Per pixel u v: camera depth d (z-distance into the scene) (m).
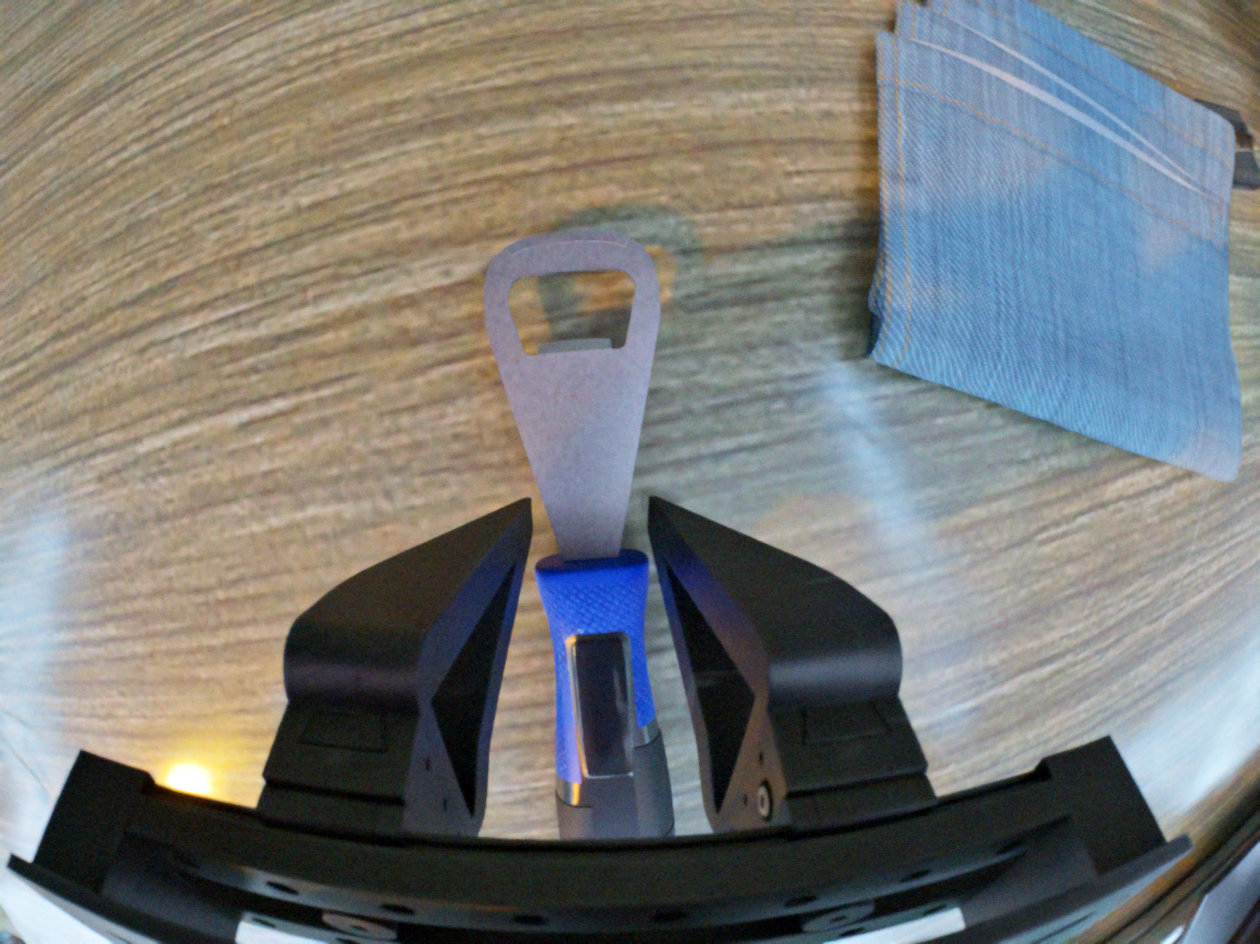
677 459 0.156
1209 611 0.173
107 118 0.138
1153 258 0.152
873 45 0.153
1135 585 0.169
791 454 0.158
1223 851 0.185
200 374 0.148
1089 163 0.149
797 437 0.158
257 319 0.148
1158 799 0.179
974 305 0.143
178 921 0.051
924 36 0.146
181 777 0.154
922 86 0.145
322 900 0.052
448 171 0.149
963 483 0.162
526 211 0.151
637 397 0.142
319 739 0.064
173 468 0.149
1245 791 0.188
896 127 0.145
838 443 0.159
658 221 0.153
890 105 0.145
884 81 0.146
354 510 0.153
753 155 0.153
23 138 0.134
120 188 0.141
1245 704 0.181
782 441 0.158
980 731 0.167
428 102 0.147
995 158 0.147
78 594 0.148
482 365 0.152
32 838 0.150
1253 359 0.169
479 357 0.152
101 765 0.054
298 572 0.153
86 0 0.130
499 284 0.139
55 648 0.148
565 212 0.151
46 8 0.127
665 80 0.150
